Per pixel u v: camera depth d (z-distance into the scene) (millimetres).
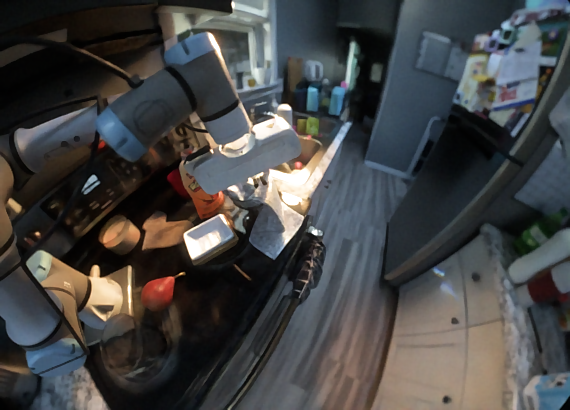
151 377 163
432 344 422
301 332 892
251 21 718
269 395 603
